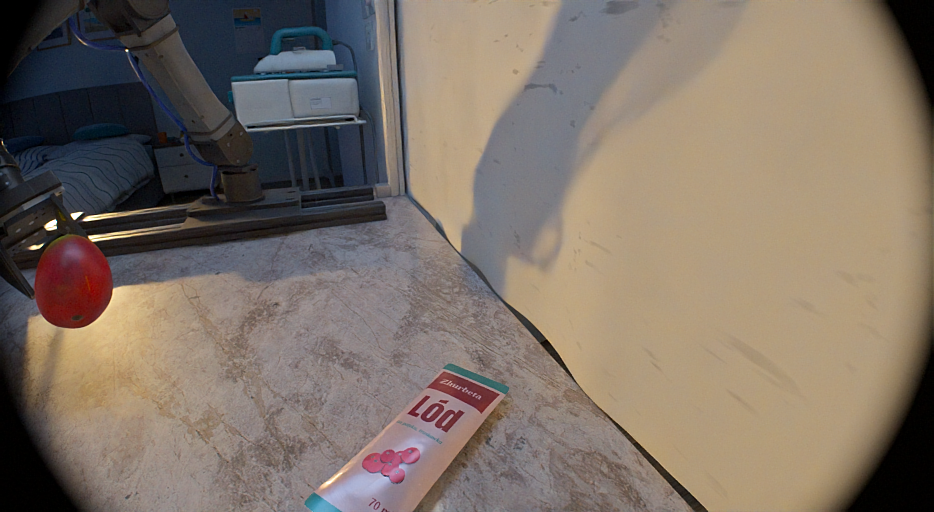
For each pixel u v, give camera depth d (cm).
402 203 84.6
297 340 42.1
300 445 29.8
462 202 57.8
